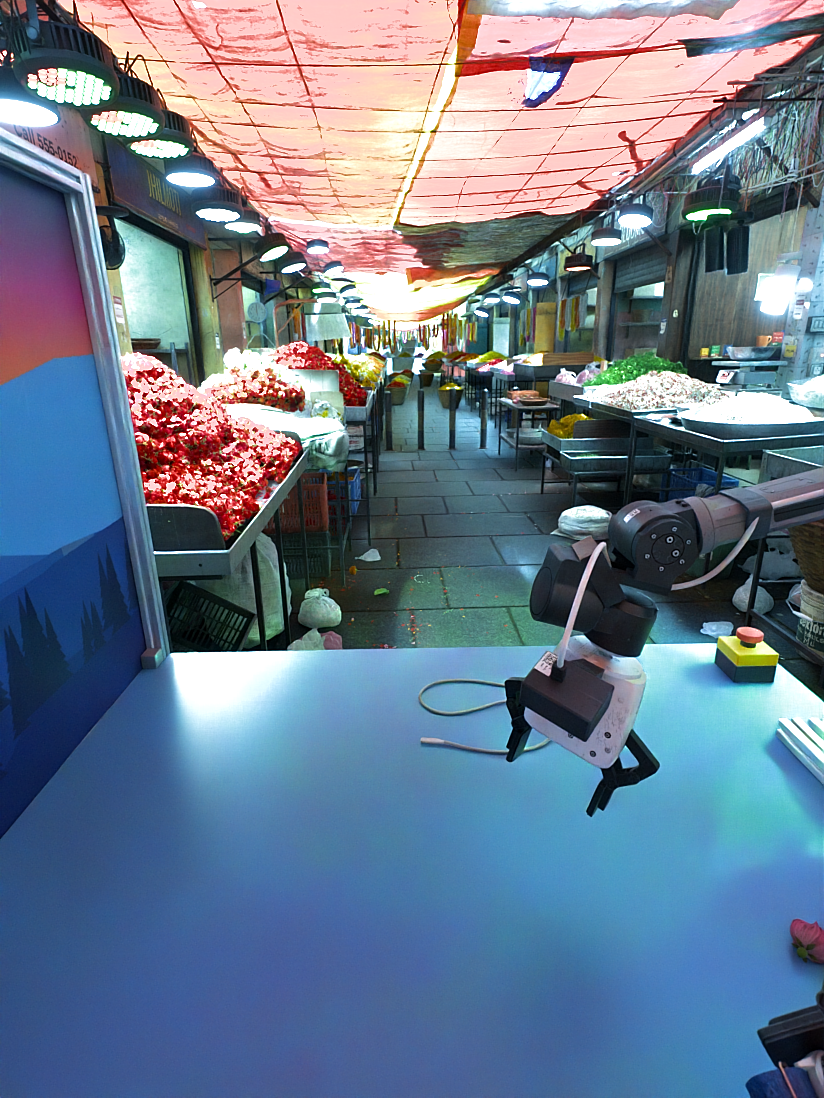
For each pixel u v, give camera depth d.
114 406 0.976
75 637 0.879
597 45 2.910
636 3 2.418
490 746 0.862
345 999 0.533
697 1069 0.480
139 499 1.027
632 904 0.618
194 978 0.554
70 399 0.878
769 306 3.236
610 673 0.567
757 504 0.529
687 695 0.980
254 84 3.230
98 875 0.664
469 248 8.712
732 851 0.680
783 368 4.618
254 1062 0.489
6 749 0.729
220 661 1.111
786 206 4.851
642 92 3.490
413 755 0.846
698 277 6.351
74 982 0.553
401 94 3.310
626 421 4.395
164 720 0.937
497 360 11.609
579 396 5.628
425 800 0.762
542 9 2.471
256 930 0.597
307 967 0.561
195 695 1.003
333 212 6.105
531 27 2.710
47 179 0.803
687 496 4.756
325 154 4.336
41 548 0.803
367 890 0.638
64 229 0.874
